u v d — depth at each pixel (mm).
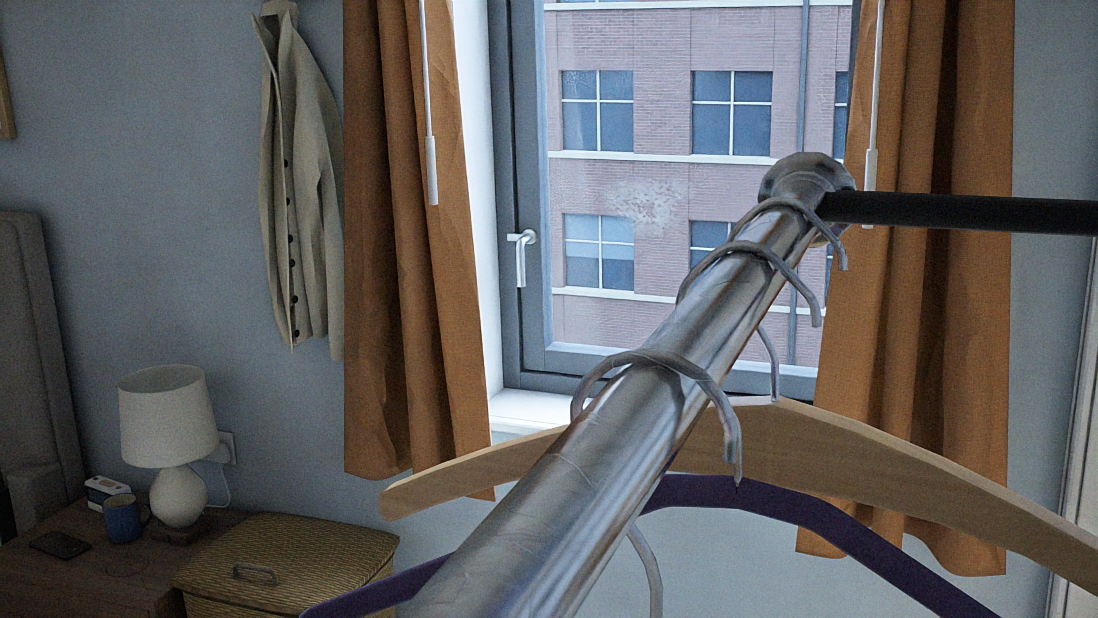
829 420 469
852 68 2060
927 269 1910
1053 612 1976
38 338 2698
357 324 2247
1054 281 1877
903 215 488
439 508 2513
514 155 2373
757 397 488
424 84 2015
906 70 1714
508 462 546
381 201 2160
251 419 2645
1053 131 1809
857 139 1790
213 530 2623
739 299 337
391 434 2341
